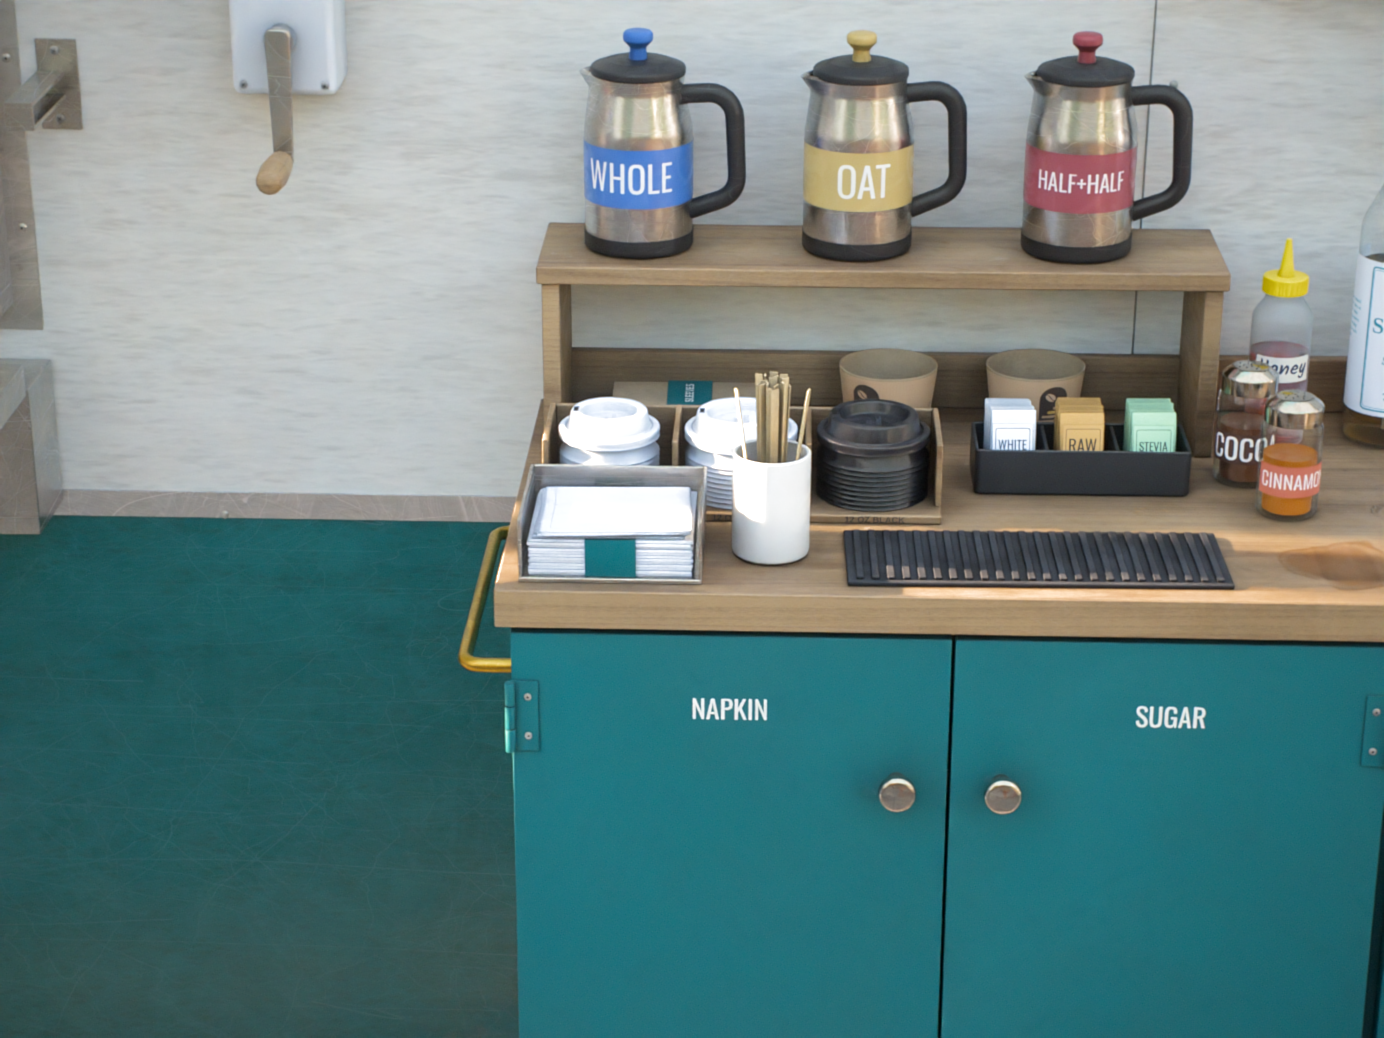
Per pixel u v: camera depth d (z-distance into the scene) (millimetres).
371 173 2625
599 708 2312
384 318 2675
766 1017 2413
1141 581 2282
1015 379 2553
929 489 2454
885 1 2553
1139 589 2278
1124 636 2271
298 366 2695
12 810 2875
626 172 2485
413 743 2835
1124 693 2293
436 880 2891
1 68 2597
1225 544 2365
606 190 2498
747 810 2342
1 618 2798
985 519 2413
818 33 2565
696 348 2677
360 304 2671
